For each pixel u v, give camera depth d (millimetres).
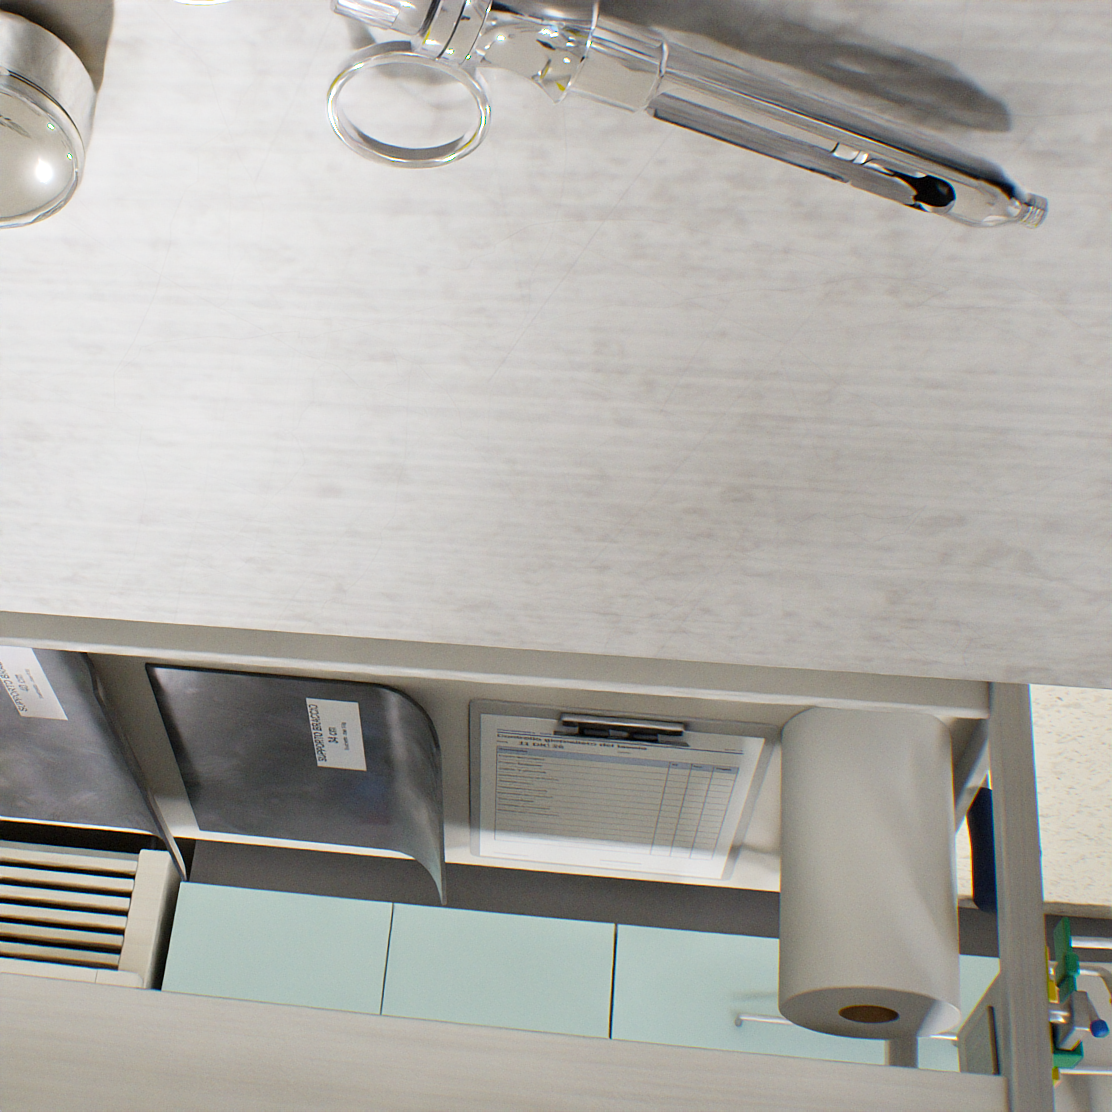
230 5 294
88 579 468
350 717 1460
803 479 382
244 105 313
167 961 2986
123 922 3011
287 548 439
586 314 347
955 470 371
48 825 3228
